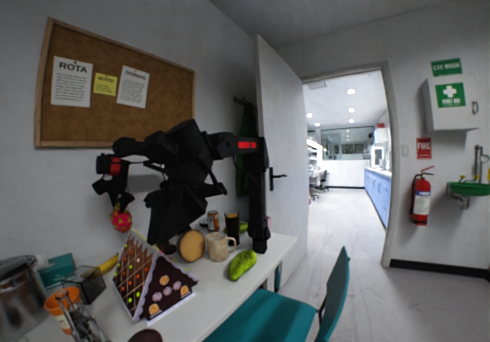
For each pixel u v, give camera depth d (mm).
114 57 532
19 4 229
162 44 733
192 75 925
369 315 771
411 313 672
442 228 912
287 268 1308
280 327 500
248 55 1470
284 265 1247
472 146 738
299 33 1398
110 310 271
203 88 1027
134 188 691
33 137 339
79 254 460
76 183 473
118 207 509
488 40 544
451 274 835
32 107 325
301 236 1561
